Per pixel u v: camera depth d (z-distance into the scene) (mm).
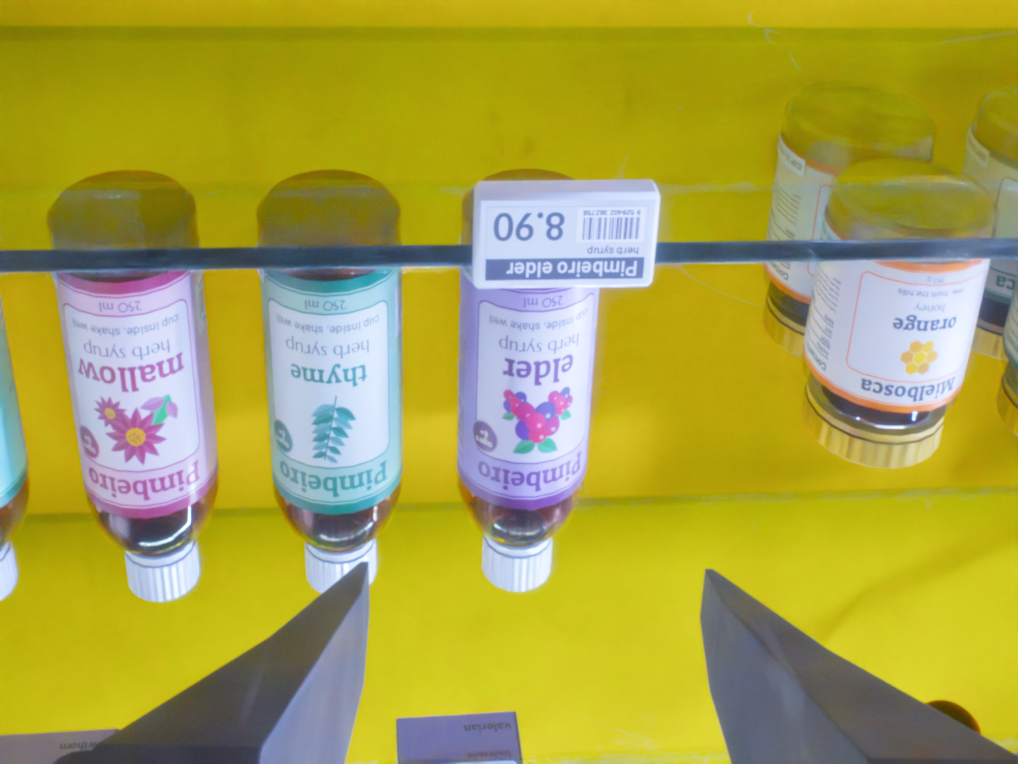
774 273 654
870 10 683
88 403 550
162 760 173
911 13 686
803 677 203
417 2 661
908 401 574
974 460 827
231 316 736
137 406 546
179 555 605
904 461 595
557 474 582
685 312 759
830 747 190
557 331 546
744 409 794
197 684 194
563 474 584
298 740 196
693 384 783
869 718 190
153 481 565
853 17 684
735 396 789
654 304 755
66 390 749
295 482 576
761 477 820
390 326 552
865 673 205
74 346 540
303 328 536
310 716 202
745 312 762
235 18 657
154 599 611
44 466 772
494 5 665
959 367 578
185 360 550
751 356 777
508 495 583
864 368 572
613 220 483
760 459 813
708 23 679
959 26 691
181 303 538
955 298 553
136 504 569
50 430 761
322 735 212
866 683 202
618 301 752
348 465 568
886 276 550
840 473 823
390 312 549
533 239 484
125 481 563
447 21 667
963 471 831
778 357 779
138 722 182
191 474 574
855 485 829
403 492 802
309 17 660
